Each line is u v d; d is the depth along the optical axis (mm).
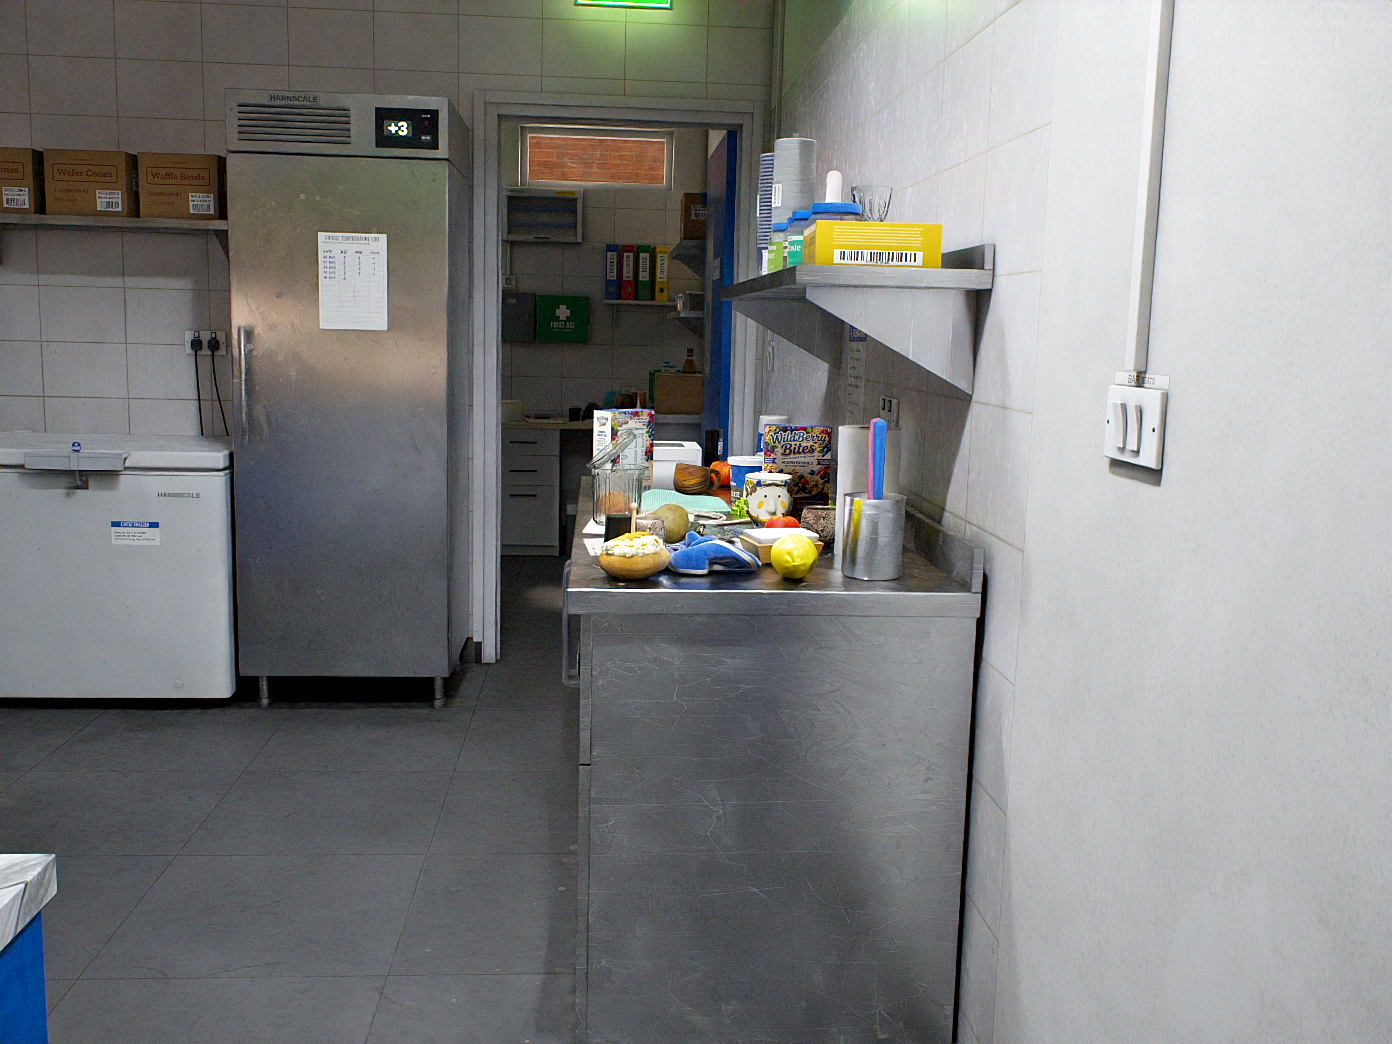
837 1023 2116
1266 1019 1171
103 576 4146
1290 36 1155
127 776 3641
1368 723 1023
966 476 2150
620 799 2032
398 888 2968
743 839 2057
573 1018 2431
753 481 2525
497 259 4783
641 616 1991
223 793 3530
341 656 4215
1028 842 1817
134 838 3211
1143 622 1446
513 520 7239
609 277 7380
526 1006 2469
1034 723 1799
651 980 2080
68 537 4120
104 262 4645
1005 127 1969
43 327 4663
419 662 4237
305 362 4068
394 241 4034
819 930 2089
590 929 2060
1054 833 1715
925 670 2038
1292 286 1145
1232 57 1261
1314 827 1097
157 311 4684
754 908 2075
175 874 3011
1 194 4324
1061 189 1725
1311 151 1118
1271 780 1168
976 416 2098
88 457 4033
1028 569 1834
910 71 2586
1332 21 1089
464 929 2776
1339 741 1062
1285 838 1143
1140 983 1440
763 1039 2110
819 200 3645
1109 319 1556
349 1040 2336
